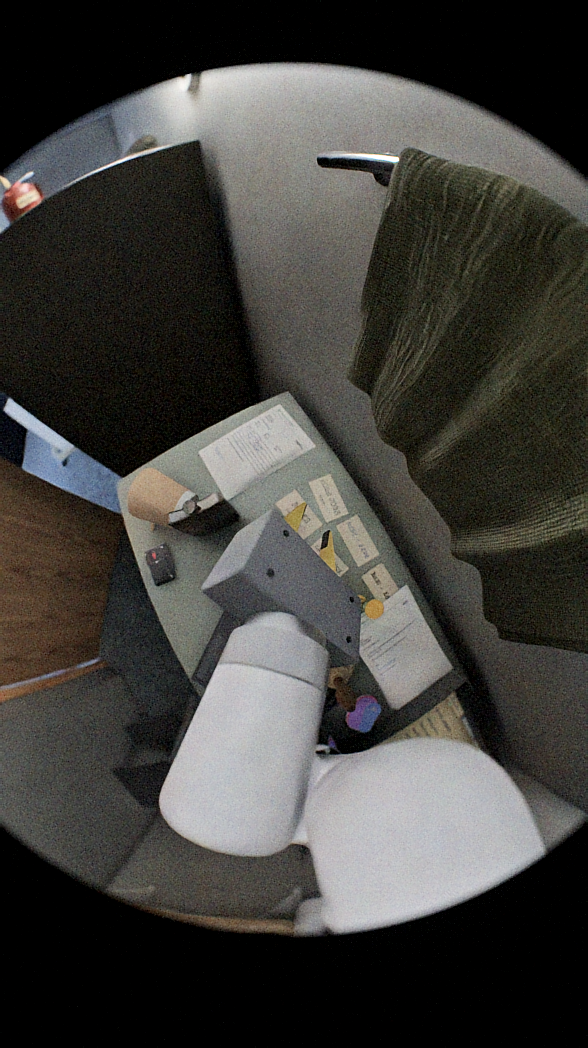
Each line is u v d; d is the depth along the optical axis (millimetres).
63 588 785
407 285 109
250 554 153
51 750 314
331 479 478
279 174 140
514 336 73
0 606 442
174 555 439
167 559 420
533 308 55
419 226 69
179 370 645
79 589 889
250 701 96
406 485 355
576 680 112
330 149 78
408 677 355
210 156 159
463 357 107
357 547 438
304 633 142
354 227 150
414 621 388
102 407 580
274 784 62
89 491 1310
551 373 60
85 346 398
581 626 72
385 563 427
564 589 90
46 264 179
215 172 197
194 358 637
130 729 694
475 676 351
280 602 149
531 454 92
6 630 447
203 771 62
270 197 187
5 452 1200
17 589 534
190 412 829
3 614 449
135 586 1132
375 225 132
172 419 807
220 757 69
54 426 506
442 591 381
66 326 323
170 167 143
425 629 382
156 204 208
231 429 520
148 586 420
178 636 391
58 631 723
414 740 56
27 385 354
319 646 135
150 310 429
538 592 113
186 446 511
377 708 310
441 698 295
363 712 320
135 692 941
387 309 136
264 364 681
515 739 227
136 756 635
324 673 126
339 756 94
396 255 96
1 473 463
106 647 1016
